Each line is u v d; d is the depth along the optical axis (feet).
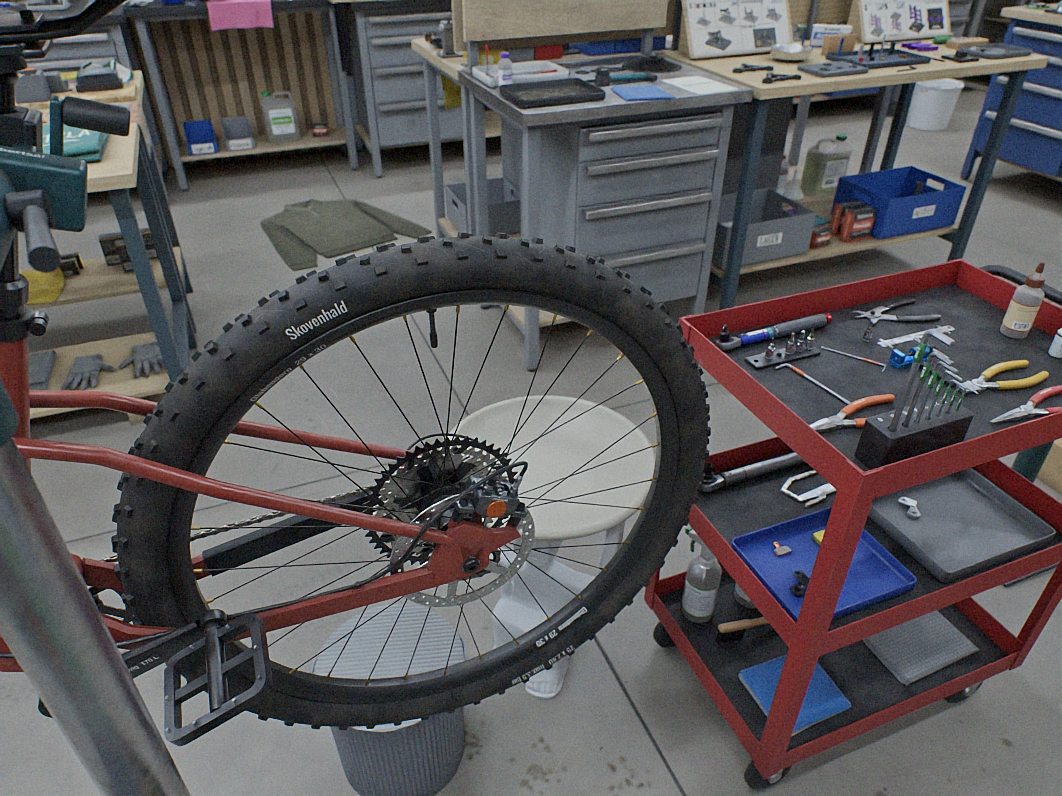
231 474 7.333
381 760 4.388
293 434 2.837
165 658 2.572
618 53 9.262
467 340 9.418
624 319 2.789
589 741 5.078
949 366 3.083
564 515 4.415
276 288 10.602
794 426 3.466
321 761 4.967
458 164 15.068
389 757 4.380
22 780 4.866
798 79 8.059
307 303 2.299
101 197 13.577
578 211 7.899
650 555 3.621
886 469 3.156
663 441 3.297
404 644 4.645
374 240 11.904
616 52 9.249
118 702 1.621
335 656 4.570
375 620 4.795
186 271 10.312
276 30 14.246
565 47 9.275
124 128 1.809
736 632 5.139
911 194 11.077
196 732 2.276
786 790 4.805
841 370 4.044
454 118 14.309
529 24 8.293
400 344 9.341
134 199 13.491
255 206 13.198
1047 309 4.345
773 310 4.415
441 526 2.942
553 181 8.301
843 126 17.255
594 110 7.207
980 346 4.245
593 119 7.429
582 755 4.997
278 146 14.202
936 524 4.599
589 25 8.545
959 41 9.413
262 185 14.081
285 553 6.482
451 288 2.465
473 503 2.767
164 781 1.818
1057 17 11.929
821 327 4.425
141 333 9.575
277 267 11.164
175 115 14.325
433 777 4.666
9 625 1.398
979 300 4.699
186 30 13.714
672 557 6.437
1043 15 12.119
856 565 4.329
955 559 4.365
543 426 5.045
